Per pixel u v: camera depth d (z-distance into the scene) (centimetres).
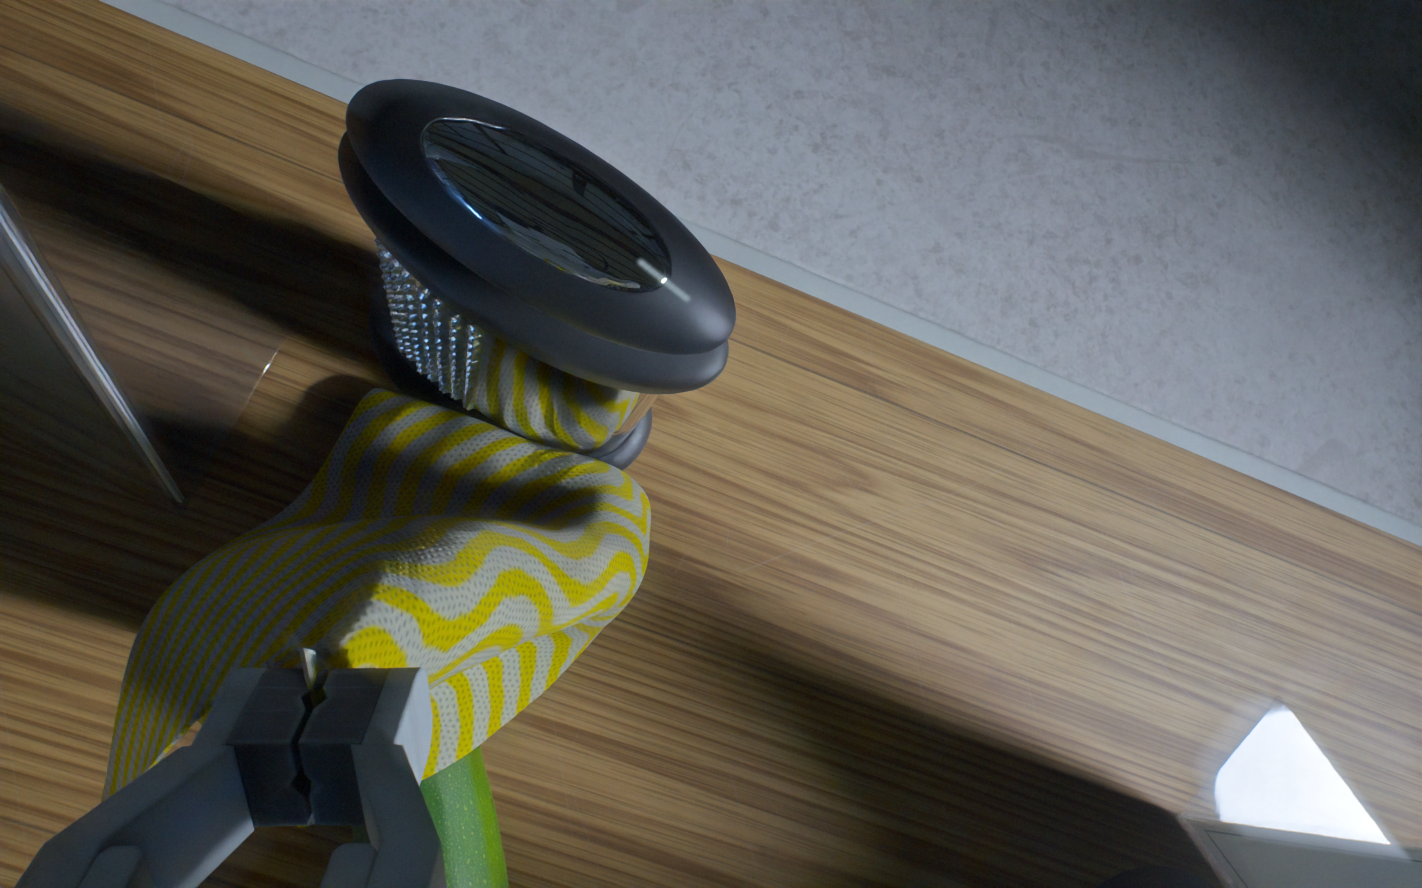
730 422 42.3
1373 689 47.0
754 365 43.1
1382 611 48.1
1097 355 48.3
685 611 40.2
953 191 48.3
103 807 13.0
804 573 41.7
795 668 40.8
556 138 18.7
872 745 40.8
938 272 47.2
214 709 14.6
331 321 39.3
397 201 18.2
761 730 39.9
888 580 42.5
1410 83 57.1
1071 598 44.4
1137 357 48.8
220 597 25.2
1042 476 45.3
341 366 39.1
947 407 44.9
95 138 38.7
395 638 18.3
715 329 19.0
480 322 21.3
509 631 24.1
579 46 45.3
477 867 32.5
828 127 47.4
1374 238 54.0
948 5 50.6
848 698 41.0
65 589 35.2
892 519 43.1
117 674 35.0
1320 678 46.5
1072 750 42.8
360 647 16.8
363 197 20.7
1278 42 55.3
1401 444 51.5
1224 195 52.2
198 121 39.8
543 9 45.2
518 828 37.0
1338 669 46.8
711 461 41.8
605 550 30.2
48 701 34.4
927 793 41.0
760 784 39.5
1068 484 45.5
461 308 21.2
